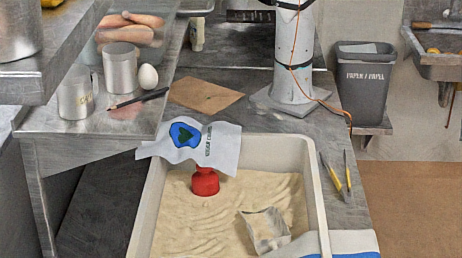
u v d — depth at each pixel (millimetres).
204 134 1777
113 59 1206
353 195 1555
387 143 3139
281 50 1906
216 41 2481
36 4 642
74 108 1134
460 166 3191
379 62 2729
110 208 1498
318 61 2312
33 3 635
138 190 1568
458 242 2748
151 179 1584
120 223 1447
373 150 3163
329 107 1981
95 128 1121
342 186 1590
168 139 1740
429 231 2824
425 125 3077
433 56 2472
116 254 1349
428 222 2884
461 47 2744
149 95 1226
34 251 1286
